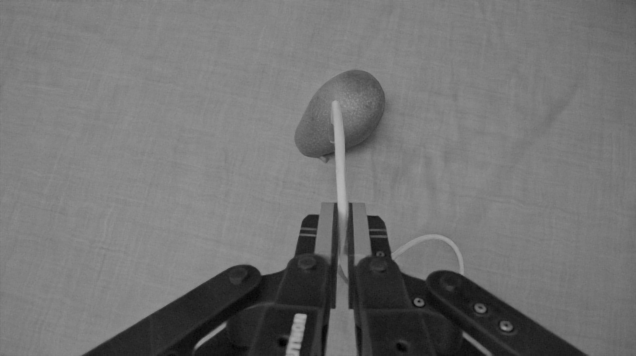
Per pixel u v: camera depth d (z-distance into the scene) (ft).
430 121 1.151
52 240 1.119
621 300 1.021
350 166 1.128
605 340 1.001
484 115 1.149
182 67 1.223
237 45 1.233
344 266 0.462
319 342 0.257
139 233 1.113
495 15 1.221
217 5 1.269
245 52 1.226
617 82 1.156
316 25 1.237
